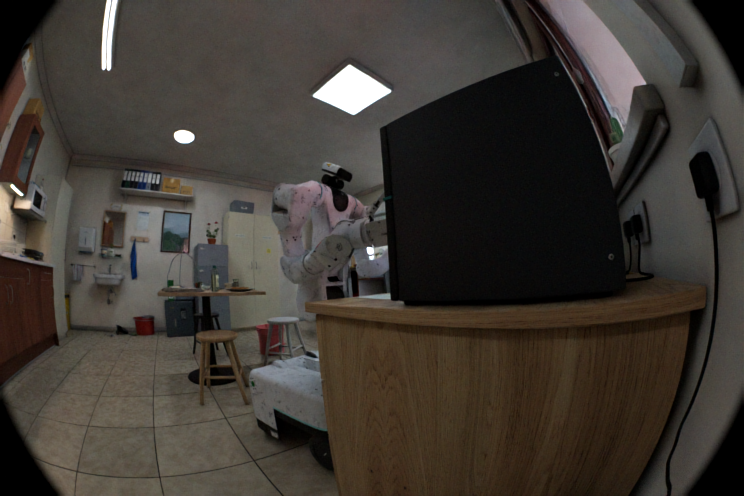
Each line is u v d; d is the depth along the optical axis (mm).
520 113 294
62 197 1243
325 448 738
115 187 2399
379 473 407
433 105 403
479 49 1647
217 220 3738
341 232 688
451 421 320
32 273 617
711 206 65
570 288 246
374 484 413
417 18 1380
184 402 1076
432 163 403
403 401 387
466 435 297
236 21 1181
